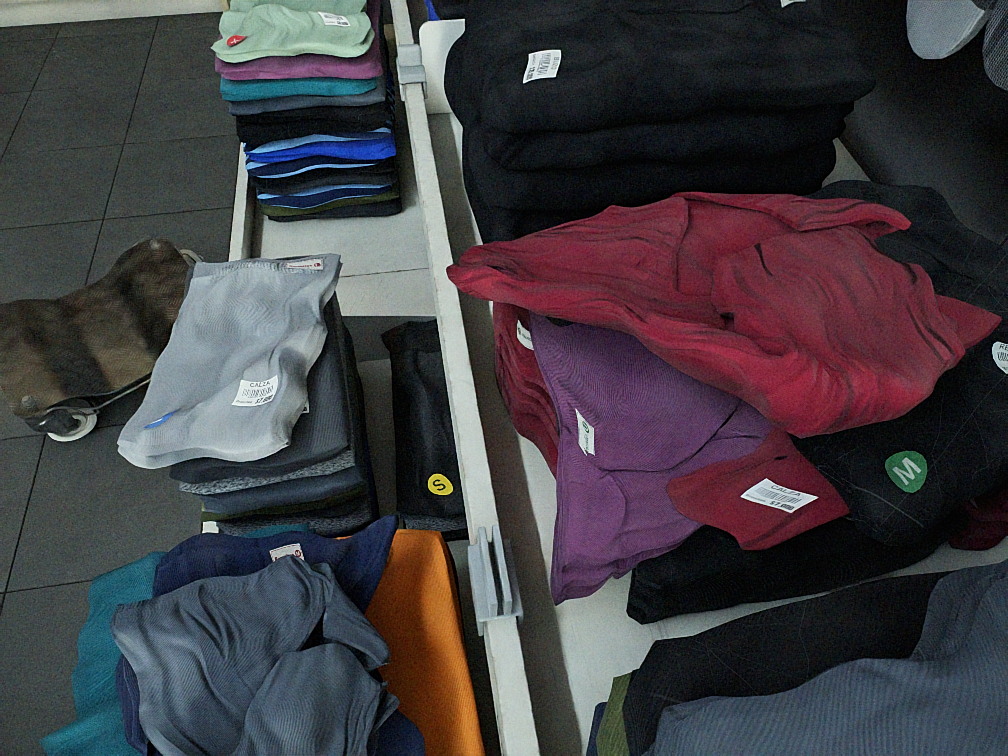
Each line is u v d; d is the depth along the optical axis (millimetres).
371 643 505
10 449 1231
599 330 460
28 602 1068
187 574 517
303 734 440
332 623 498
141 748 441
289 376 594
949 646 257
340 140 1009
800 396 324
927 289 360
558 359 446
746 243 415
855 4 744
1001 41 374
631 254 417
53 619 1054
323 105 961
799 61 521
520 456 538
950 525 417
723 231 420
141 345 1274
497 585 419
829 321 344
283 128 976
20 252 1531
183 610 471
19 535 1135
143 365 1247
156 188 1673
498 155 546
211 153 1761
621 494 389
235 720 450
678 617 466
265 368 601
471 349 601
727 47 532
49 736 487
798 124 536
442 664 578
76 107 1873
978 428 396
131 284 1334
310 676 460
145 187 1675
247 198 1094
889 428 400
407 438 770
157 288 1310
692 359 357
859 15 740
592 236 433
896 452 393
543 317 467
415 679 573
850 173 765
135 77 1968
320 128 985
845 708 238
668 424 417
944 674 243
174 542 1134
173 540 1136
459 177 744
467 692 567
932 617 280
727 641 299
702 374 362
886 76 712
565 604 470
